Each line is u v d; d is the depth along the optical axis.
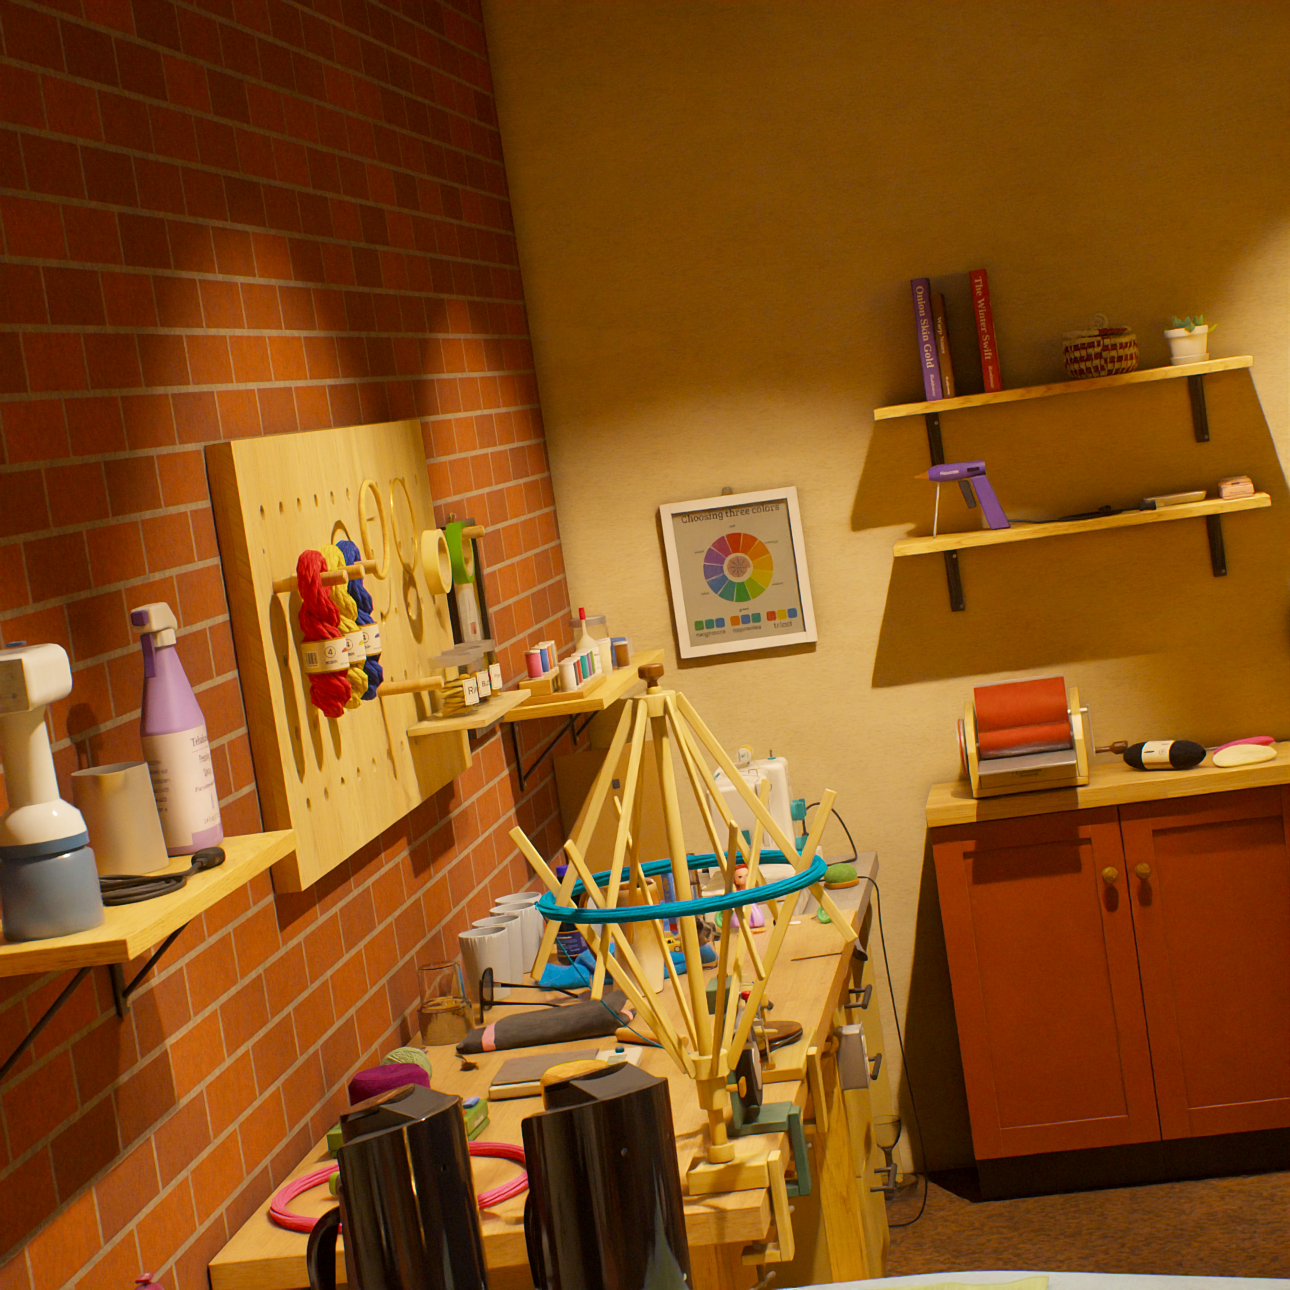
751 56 6.369
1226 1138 6.244
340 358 4.703
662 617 6.529
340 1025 4.174
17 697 2.695
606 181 6.438
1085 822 6.135
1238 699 6.392
